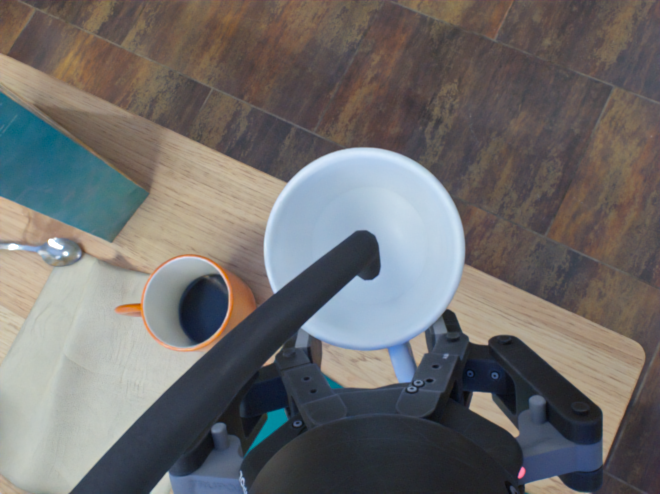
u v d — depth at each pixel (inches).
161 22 60.93
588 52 53.72
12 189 17.92
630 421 46.71
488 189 52.32
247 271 23.38
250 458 6.79
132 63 60.37
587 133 52.14
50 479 22.48
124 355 23.30
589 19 54.39
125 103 59.47
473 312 21.80
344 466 4.86
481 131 53.56
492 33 55.46
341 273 2.59
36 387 23.47
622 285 48.98
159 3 61.47
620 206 50.38
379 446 5.03
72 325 22.74
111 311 23.06
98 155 23.36
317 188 10.46
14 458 22.84
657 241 49.34
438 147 53.81
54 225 25.03
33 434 22.55
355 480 4.66
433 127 54.29
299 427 7.22
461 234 9.26
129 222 24.56
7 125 16.34
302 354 8.98
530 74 54.06
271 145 56.21
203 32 59.96
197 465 7.09
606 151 51.56
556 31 54.60
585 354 20.94
